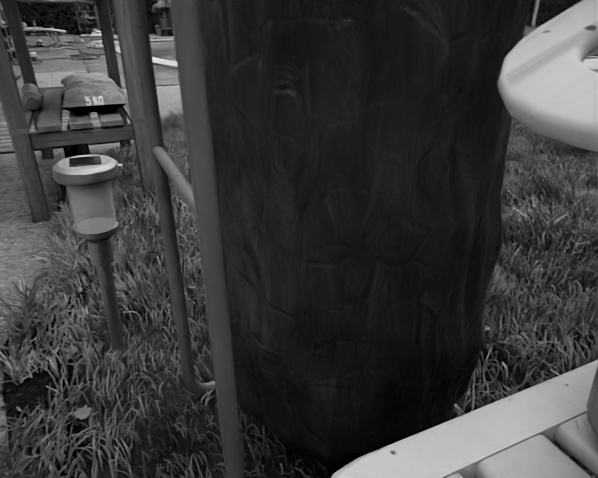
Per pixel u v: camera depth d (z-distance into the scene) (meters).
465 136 0.420
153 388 0.790
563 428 0.255
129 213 1.450
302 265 0.437
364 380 0.488
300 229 0.428
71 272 1.076
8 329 0.863
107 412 0.743
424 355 0.478
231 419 0.451
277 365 0.502
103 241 0.732
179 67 0.321
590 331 0.873
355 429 0.517
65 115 2.924
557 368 0.796
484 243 0.500
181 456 0.647
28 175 1.359
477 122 0.425
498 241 0.529
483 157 0.445
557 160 1.841
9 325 0.865
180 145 2.233
